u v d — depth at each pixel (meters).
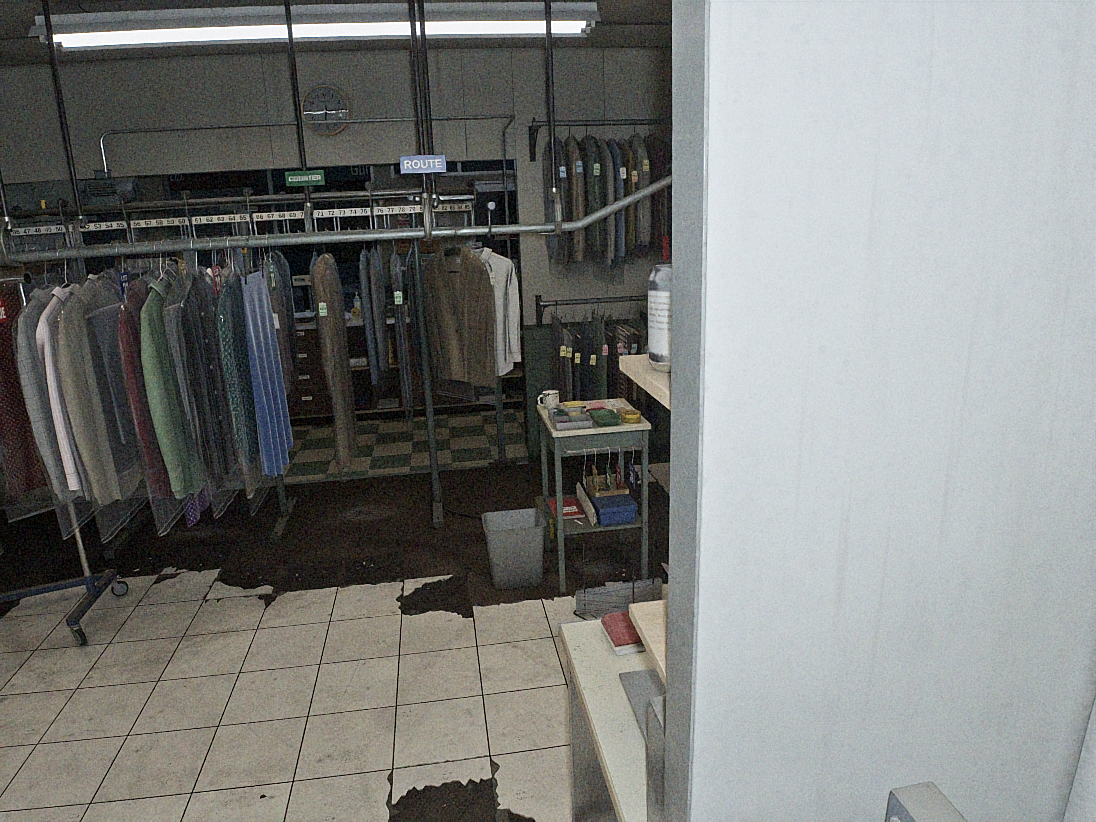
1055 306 0.618
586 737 1.382
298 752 2.433
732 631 0.654
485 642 3.047
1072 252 0.606
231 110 4.276
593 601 3.175
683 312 0.607
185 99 4.218
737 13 0.510
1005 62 0.551
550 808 2.166
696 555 0.624
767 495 0.622
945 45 0.540
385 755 2.411
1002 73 0.553
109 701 2.715
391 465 5.273
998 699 0.735
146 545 4.089
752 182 0.546
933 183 0.569
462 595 3.446
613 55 4.537
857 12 0.523
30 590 3.311
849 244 0.572
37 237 5.555
